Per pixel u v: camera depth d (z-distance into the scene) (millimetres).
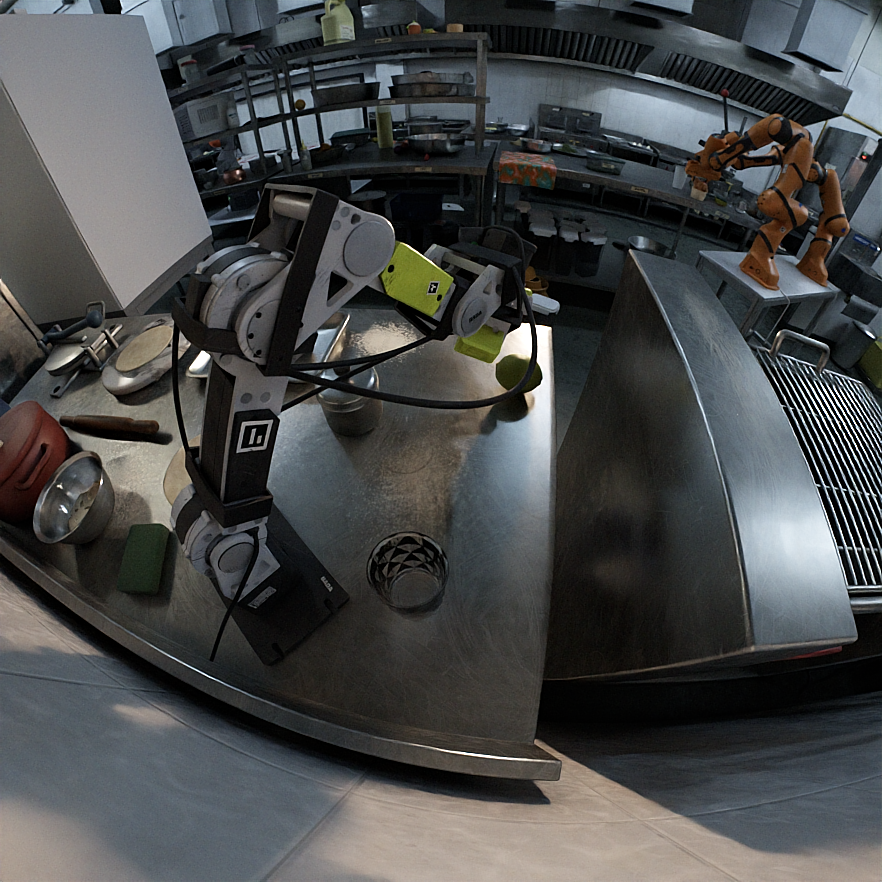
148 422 503
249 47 1323
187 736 163
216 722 218
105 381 569
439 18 2574
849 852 58
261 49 2417
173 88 2733
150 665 295
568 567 606
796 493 206
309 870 78
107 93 567
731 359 300
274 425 244
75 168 588
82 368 655
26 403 440
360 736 221
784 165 812
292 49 2701
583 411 672
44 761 66
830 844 68
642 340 401
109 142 654
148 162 828
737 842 95
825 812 96
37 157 474
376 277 236
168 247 1066
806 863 62
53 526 380
